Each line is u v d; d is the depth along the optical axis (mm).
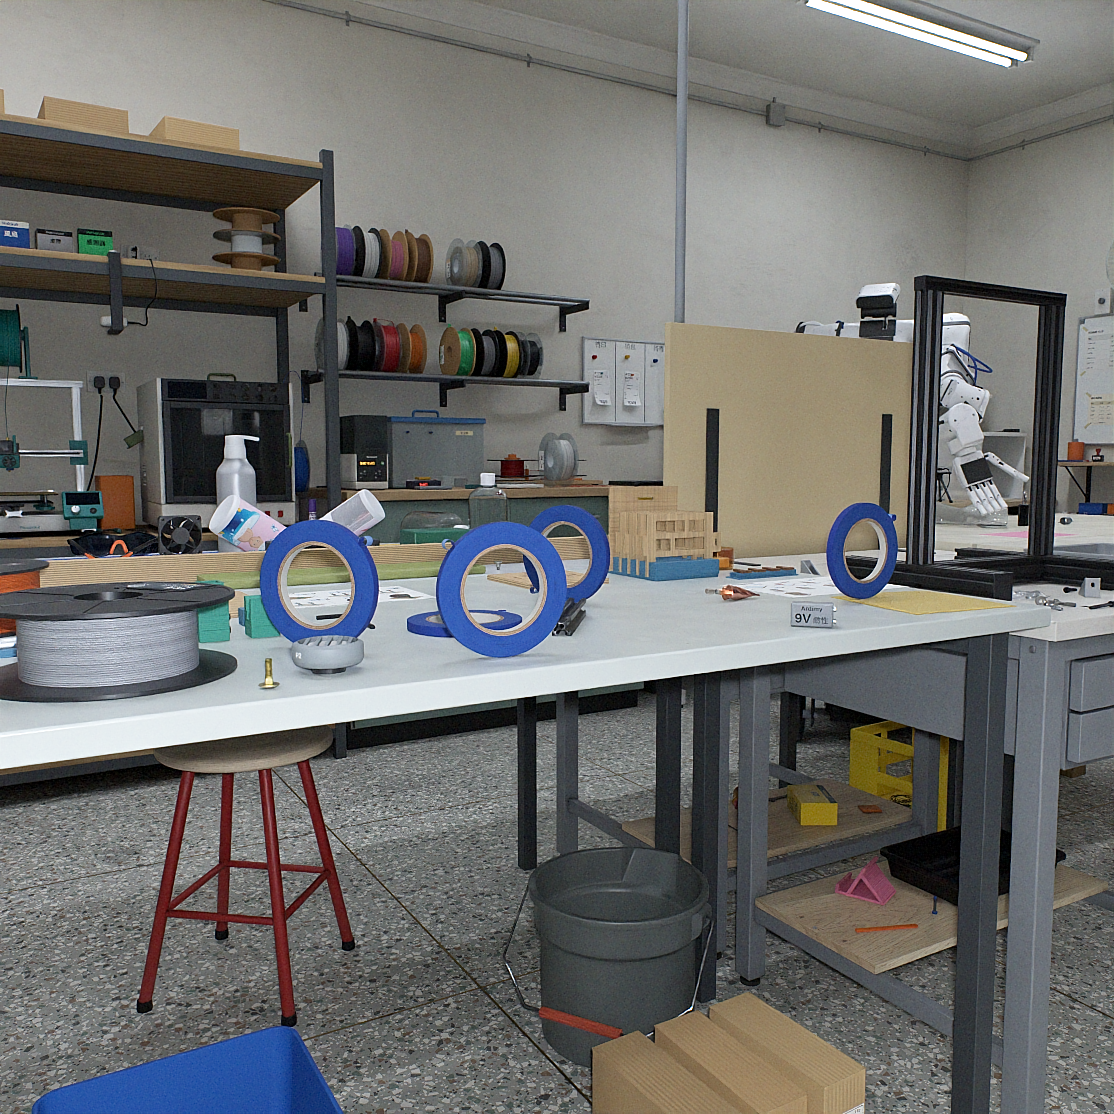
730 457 1985
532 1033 1671
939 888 1792
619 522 1541
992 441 5242
